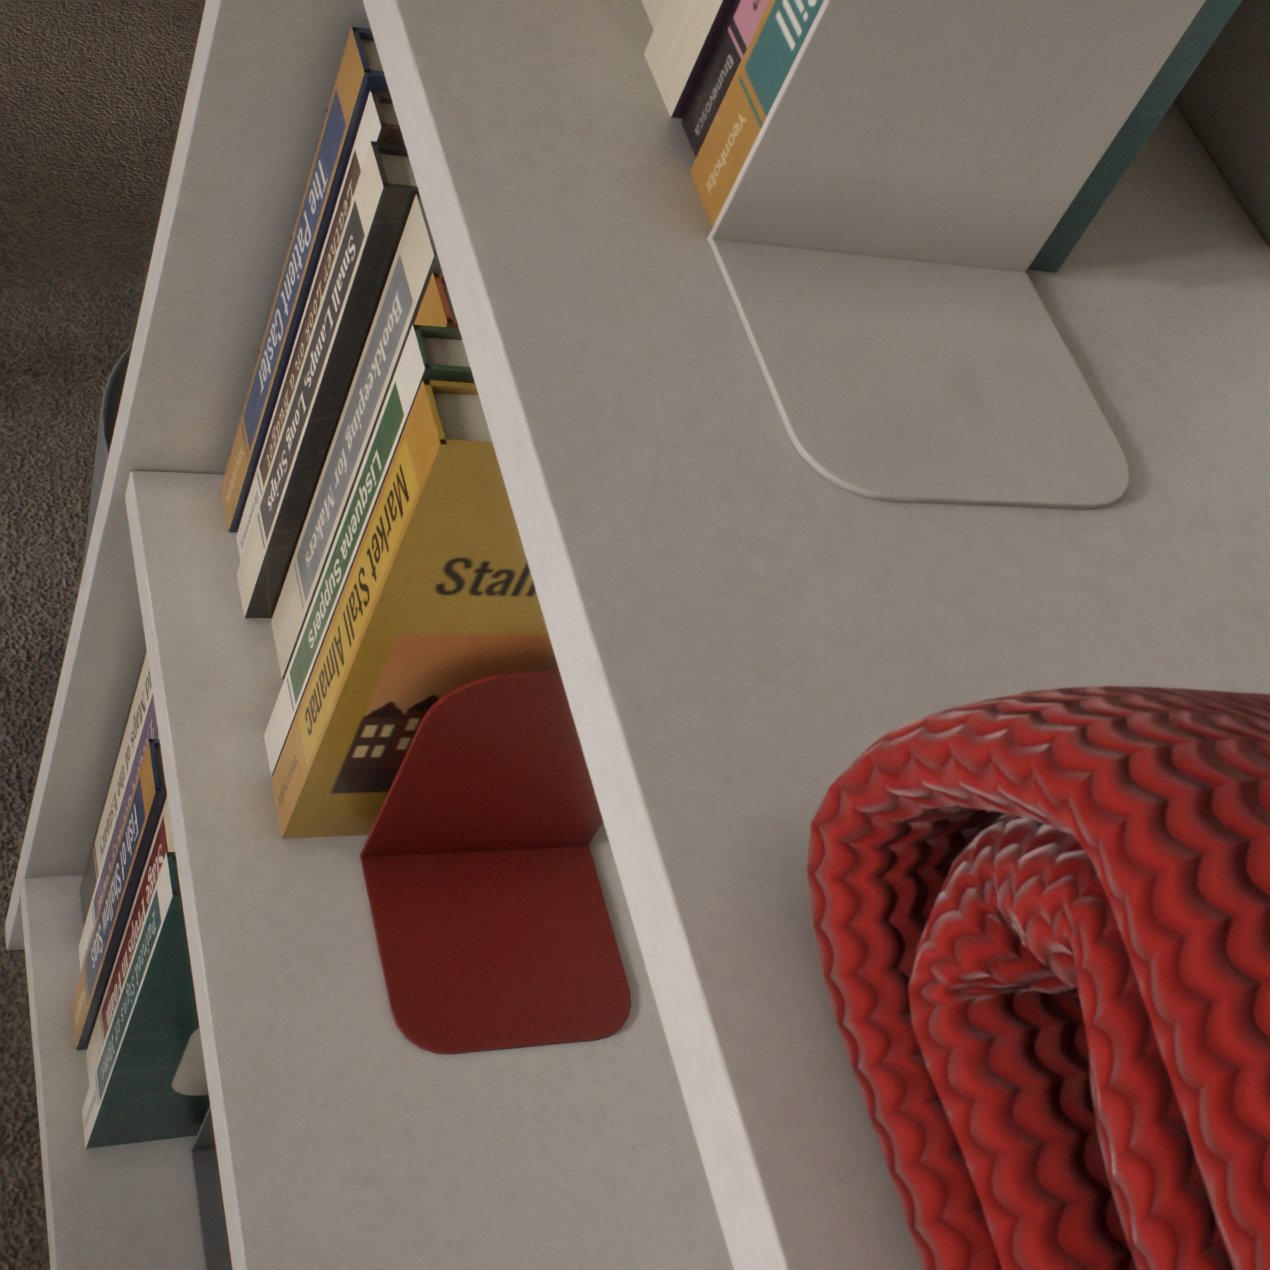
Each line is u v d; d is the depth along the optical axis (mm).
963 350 495
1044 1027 316
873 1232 323
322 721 698
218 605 810
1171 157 607
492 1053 721
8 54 1679
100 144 1647
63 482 1397
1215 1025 265
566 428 424
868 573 429
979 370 491
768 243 494
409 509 610
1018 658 429
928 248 511
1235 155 608
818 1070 339
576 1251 683
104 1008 989
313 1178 666
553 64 515
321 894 739
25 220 1555
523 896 769
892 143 477
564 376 435
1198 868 277
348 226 677
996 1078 309
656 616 397
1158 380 522
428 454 594
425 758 708
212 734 768
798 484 440
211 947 708
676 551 411
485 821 758
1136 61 476
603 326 451
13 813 1212
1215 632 460
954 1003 320
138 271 1565
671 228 486
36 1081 1033
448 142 476
